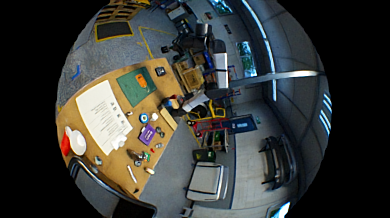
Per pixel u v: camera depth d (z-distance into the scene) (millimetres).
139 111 447
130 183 259
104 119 246
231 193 1471
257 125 2960
